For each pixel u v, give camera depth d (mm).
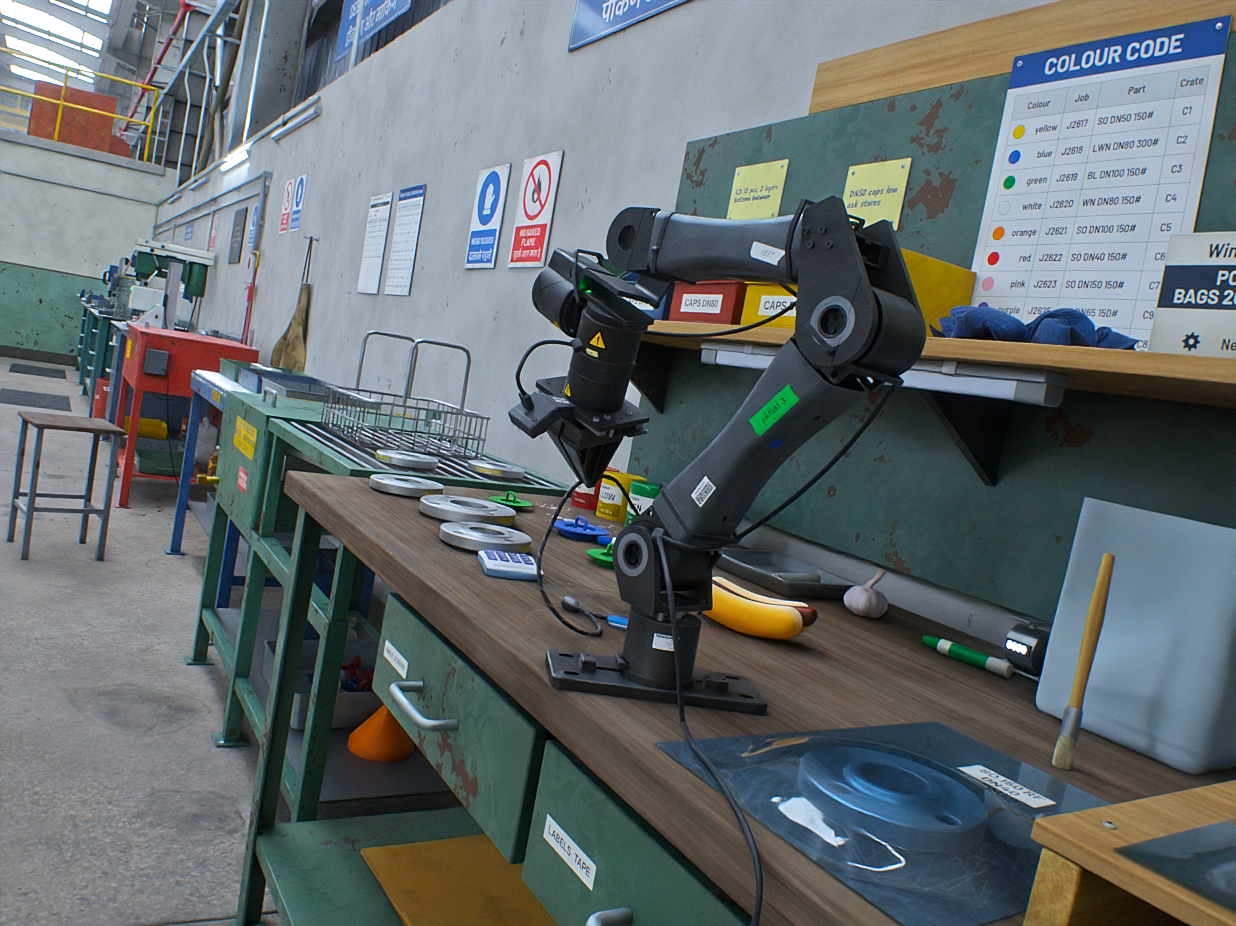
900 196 1457
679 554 785
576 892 762
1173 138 1103
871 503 1436
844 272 676
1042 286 1232
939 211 1394
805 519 1551
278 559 2199
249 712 2270
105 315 7995
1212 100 1066
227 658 2565
